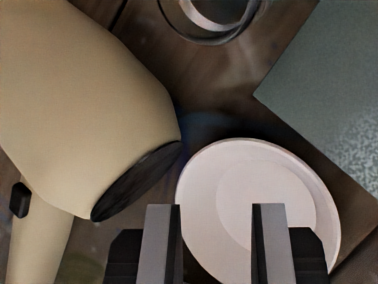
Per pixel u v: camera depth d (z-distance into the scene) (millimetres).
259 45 346
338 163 322
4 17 337
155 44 373
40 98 321
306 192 357
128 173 322
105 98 319
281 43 340
